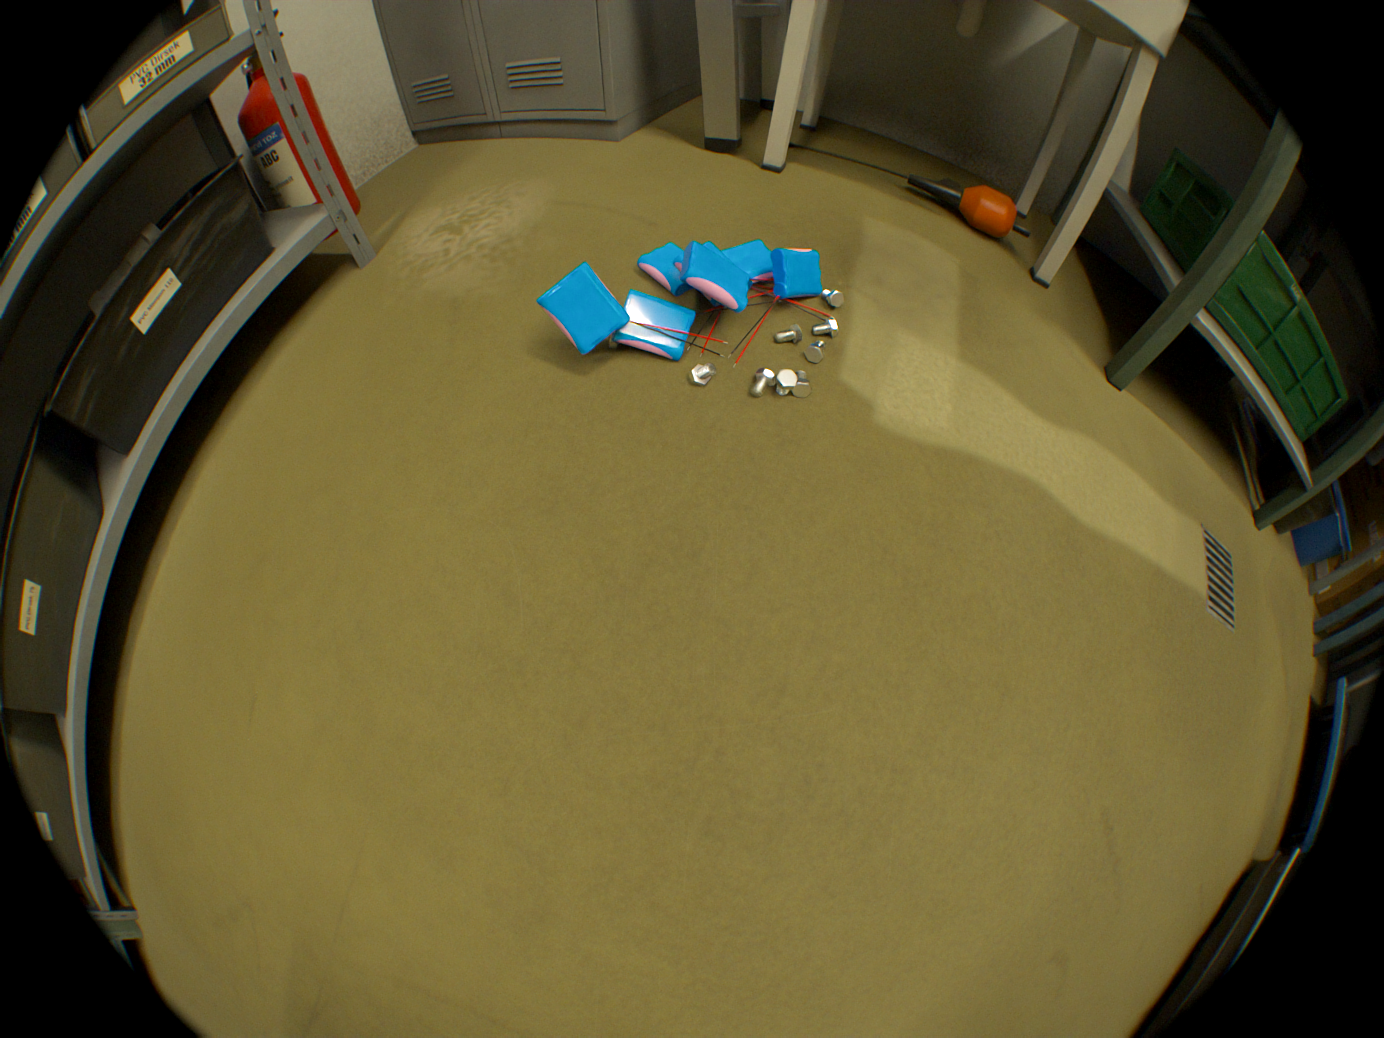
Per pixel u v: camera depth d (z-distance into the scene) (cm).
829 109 74.2
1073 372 45.0
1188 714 25.6
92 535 19.8
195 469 37.8
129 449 25.1
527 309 45.6
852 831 26.1
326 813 24.4
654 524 35.8
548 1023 17.7
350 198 56.2
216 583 31.9
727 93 51.4
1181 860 16.1
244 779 23.9
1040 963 16.3
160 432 28.1
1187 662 28.5
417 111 63.3
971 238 56.2
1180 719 25.7
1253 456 43.4
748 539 35.3
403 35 42.4
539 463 37.8
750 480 37.4
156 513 34.9
